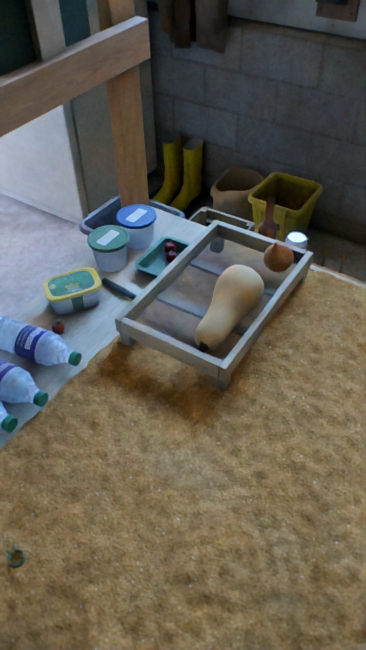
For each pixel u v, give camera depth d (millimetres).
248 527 944
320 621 838
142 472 1022
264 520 950
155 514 965
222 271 1352
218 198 2784
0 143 2907
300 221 2678
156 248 1481
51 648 816
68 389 1169
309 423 1088
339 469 1017
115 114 1398
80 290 1308
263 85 2632
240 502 976
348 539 921
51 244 2925
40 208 3117
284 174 2804
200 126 2987
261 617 843
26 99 1075
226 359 1107
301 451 1044
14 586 884
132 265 1468
